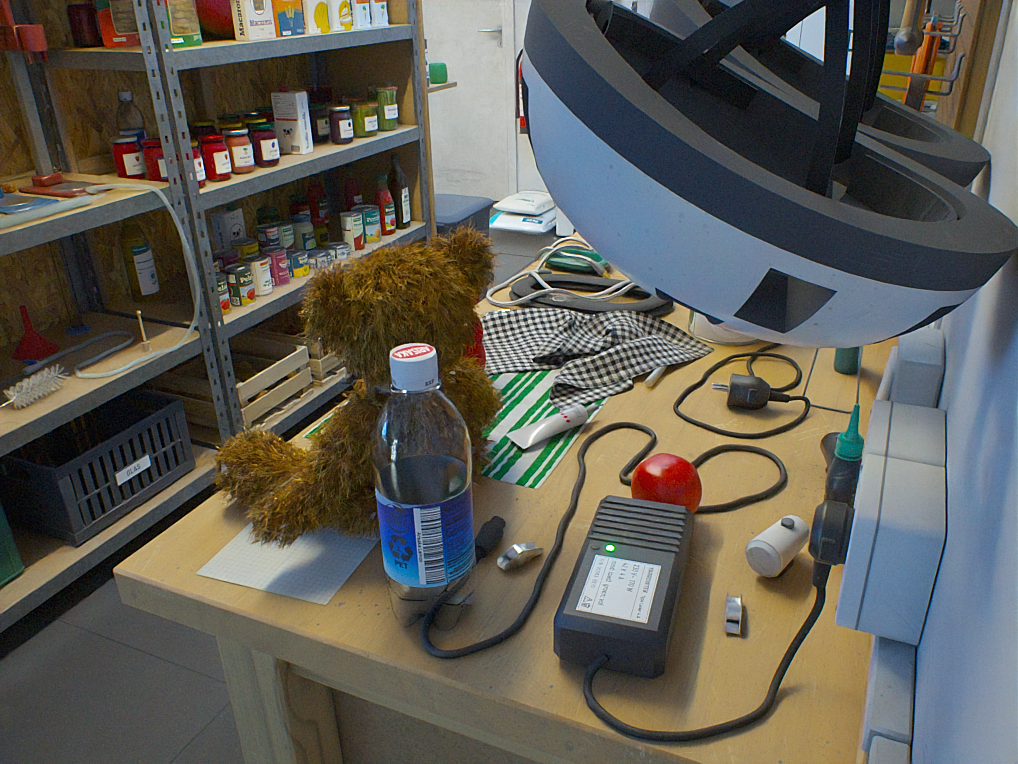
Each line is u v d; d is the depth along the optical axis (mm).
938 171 582
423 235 3220
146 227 2626
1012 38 626
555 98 394
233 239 2741
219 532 764
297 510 687
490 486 824
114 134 2465
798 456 864
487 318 1167
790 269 359
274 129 2730
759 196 344
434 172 5688
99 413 2391
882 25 679
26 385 1905
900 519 486
